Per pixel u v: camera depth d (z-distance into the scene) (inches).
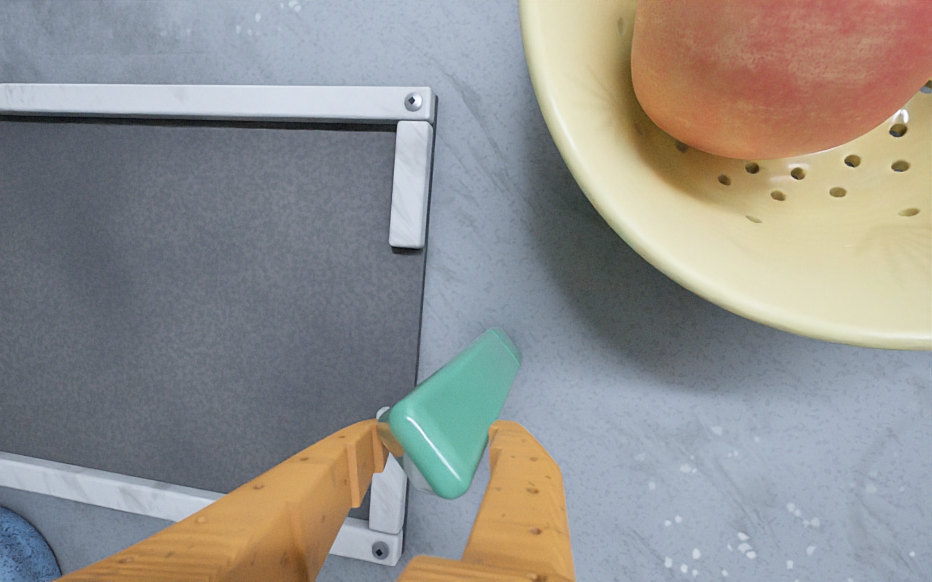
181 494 8.64
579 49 5.51
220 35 8.74
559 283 7.72
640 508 7.55
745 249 5.33
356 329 8.24
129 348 9.13
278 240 8.48
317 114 7.90
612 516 7.64
